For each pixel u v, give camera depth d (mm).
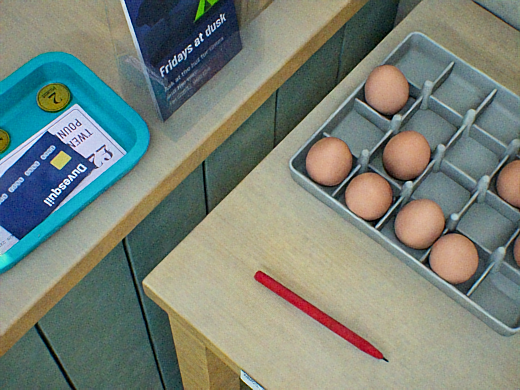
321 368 821
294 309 845
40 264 732
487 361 825
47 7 843
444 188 897
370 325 839
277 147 920
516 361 826
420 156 858
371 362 824
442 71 956
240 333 834
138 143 747
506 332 817
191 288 853
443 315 844
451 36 981
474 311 830
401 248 842
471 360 825
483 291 850
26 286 724
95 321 961
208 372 1015
